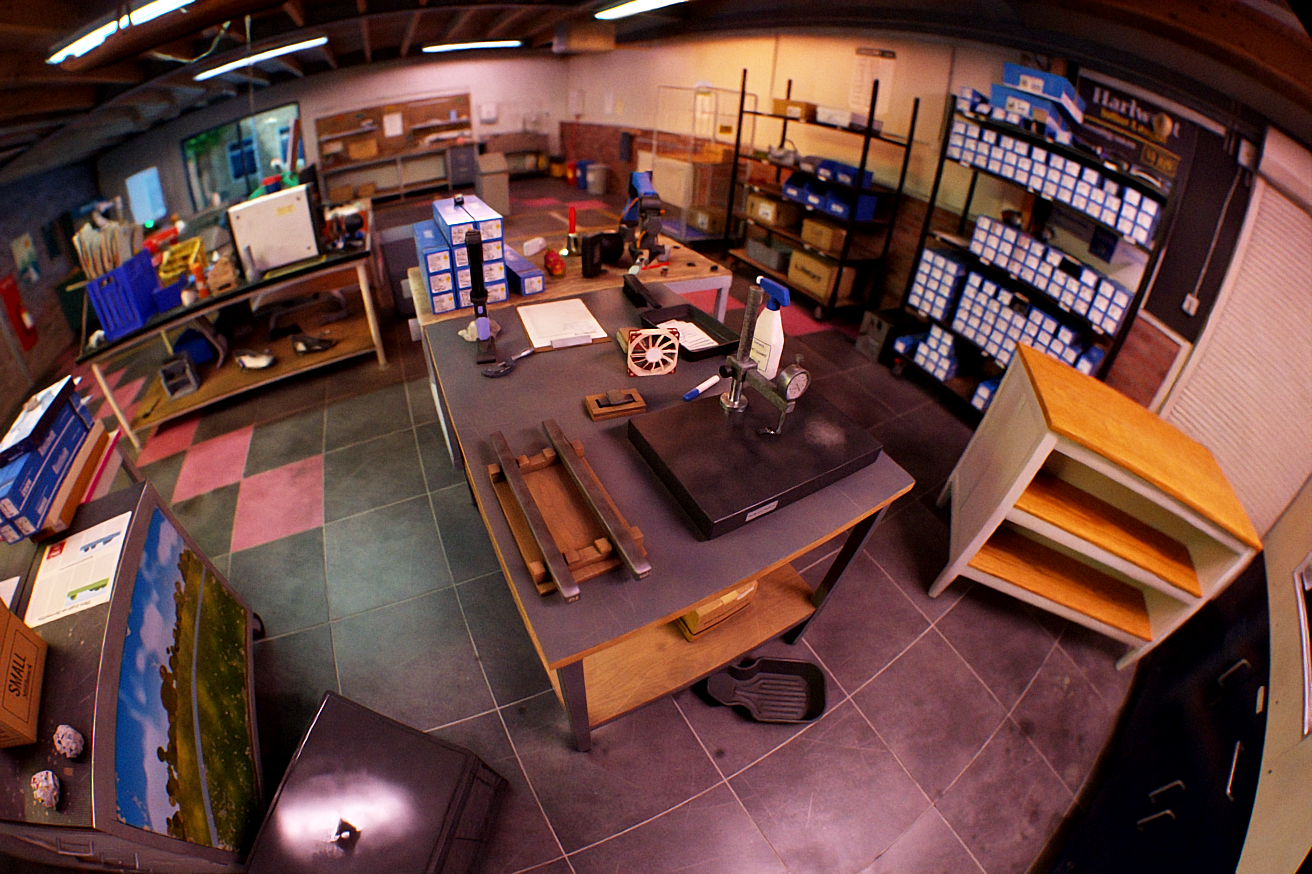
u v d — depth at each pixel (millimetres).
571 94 7009
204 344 2361
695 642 1198
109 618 526
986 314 2074
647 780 1104
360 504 1834
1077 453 968
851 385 2706
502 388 1120
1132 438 944
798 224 3678
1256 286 757
